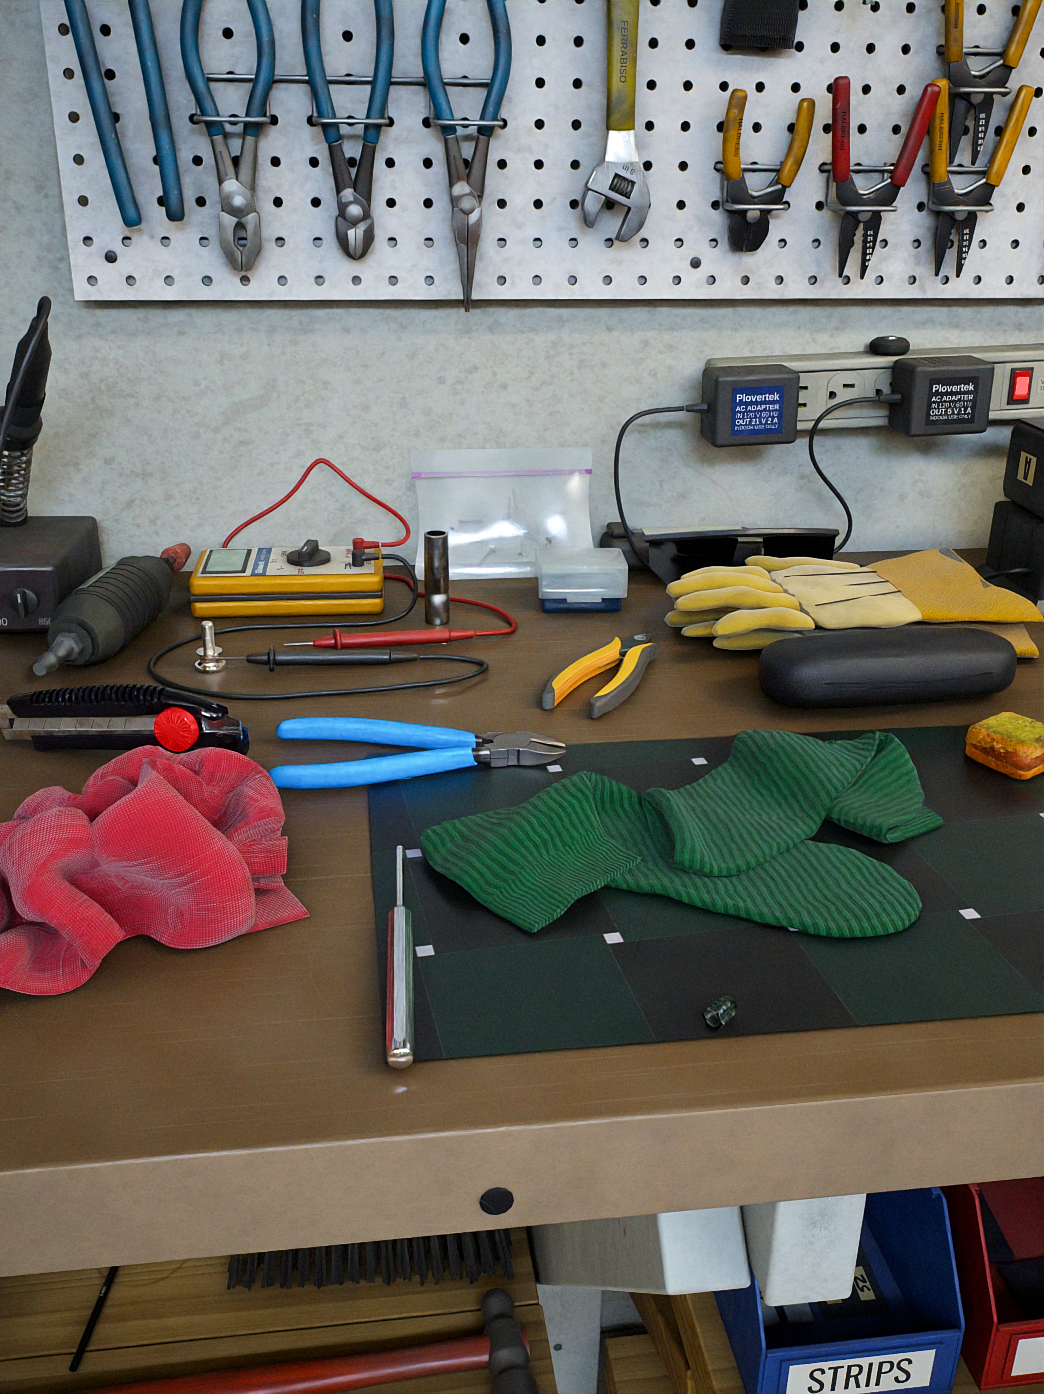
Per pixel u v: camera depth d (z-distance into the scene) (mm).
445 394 972
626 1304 1374
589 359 976
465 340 958
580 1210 468
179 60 840
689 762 704
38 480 956
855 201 909
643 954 540
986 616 854
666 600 948
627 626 898
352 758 706
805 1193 480
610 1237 681
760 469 1029
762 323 983
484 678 810
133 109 847
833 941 551
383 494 995
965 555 1059
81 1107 454
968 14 894
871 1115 469
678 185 912
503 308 953
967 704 784
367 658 821
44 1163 430
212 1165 437
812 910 564
